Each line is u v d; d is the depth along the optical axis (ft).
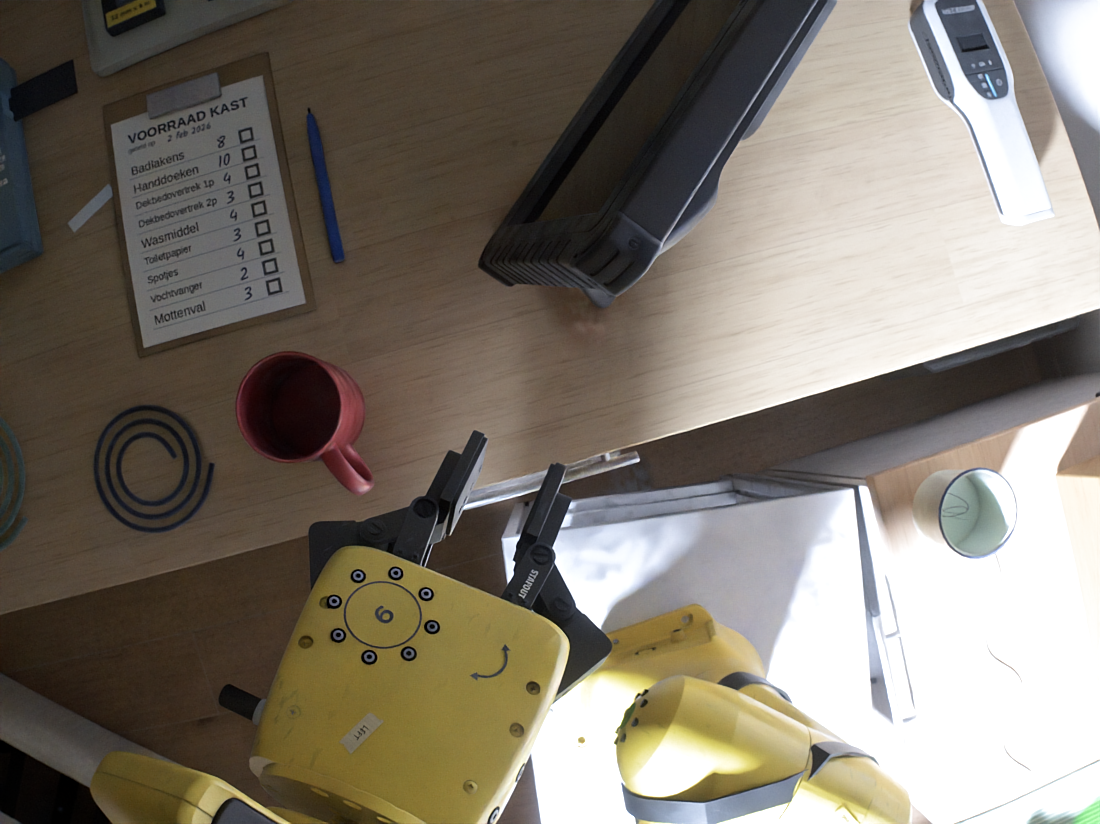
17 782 5.157
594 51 2.619
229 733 5.466
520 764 1.106
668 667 3.102
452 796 1.044
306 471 2.576
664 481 5.526
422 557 1.256
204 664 5.480
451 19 2.622
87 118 2.611
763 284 2.597
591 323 2.592
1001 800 3.031
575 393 2.585
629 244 1.687
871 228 2.604
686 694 2.243
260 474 2.576
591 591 3.423
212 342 2.588
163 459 2.576
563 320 2.592
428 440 2.580
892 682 3.288
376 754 1.049
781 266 2.599
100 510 2.571
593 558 3.427
